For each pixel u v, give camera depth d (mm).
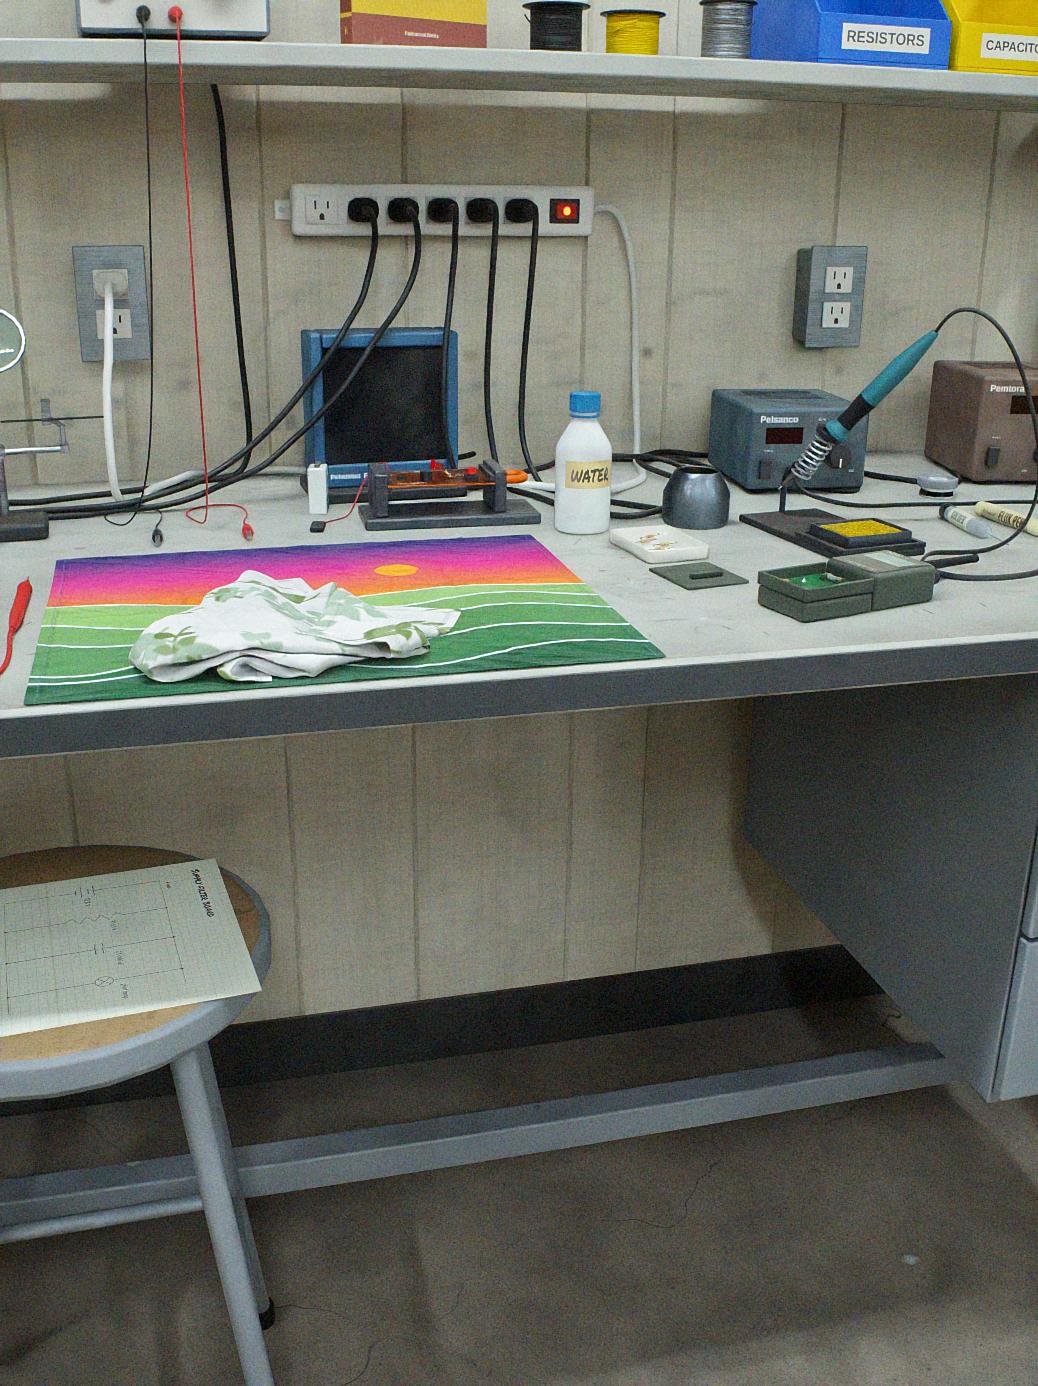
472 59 1171
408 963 1760
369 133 1405
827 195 1551
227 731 851
